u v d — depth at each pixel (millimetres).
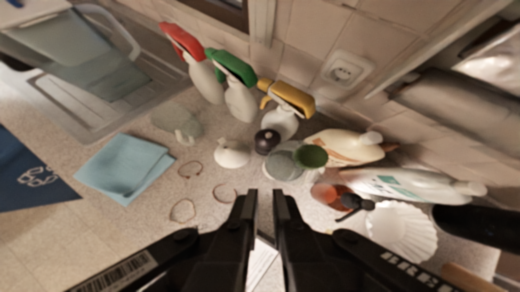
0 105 449
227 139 439
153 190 378
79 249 1019
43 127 429
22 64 606
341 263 52
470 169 331
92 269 983
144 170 386
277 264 332
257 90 512
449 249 357
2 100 456
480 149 280
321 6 230
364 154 240
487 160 290
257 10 288
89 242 1036
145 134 434
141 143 411
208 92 406
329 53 289
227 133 447
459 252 356
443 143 313
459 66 143
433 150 346
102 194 370
